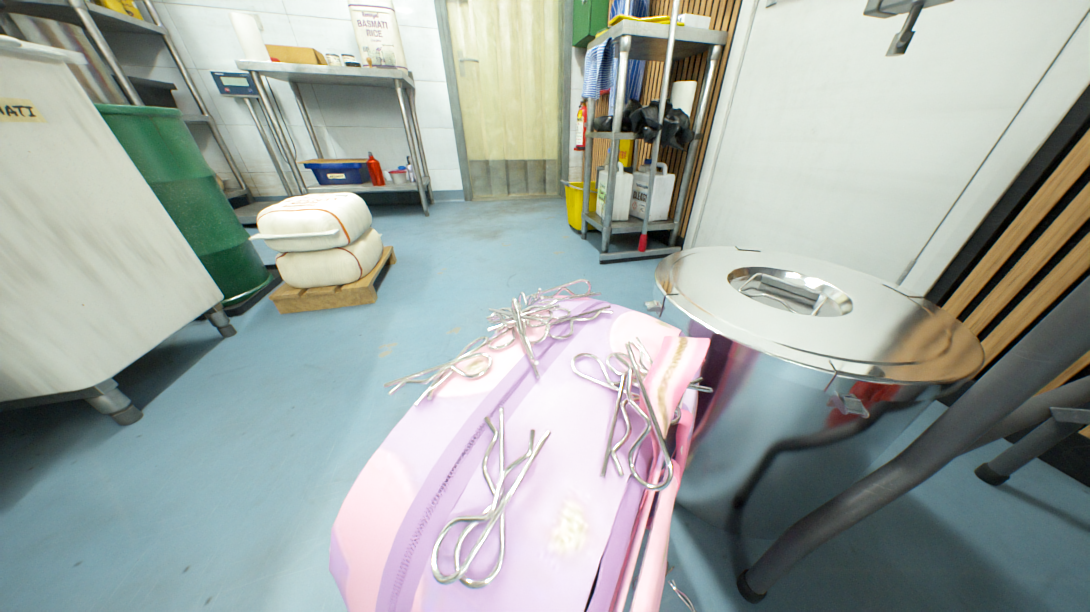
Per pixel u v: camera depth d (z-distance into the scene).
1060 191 0.526
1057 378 0.553
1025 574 0.429
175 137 0.870
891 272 0.761
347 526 0.152
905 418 0.308
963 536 0.468
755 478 0.386
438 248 1.573
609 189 1.301
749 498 0.408
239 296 1.049
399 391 0.712
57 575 0.414
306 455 0.570
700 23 1.158
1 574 0.414
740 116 1.116
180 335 0.891
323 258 0.974
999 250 0.596
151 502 0.496
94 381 0.558
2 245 0.467
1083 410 0.294
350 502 0.156
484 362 0.204
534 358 0.191
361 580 0.143
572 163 2.718
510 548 0.124
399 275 1.276
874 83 0.744
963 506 0.506
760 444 0.358
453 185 2.532
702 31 1.083
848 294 0.408
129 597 0.396
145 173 0.817
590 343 0.215
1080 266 0.517
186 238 0.910
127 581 0.409
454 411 0.171
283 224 0.891
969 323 0.646
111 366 0.579
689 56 1.303
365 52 1.845
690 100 1.248
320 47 1.910
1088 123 0.500
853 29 0.770
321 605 0.391
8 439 0.591
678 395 0.150
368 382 0.736
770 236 1.064
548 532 0.126
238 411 0.656
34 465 0.547
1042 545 0.459
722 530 0.471
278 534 0.459
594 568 0.120
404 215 2.164
